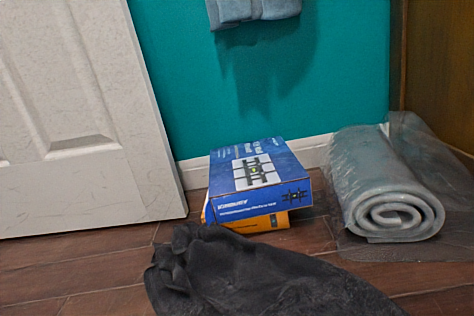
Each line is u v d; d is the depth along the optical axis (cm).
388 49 85.1
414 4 69.5
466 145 61.3
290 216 74.5
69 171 78.0
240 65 85.5
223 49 83.7
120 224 83.9
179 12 79.7
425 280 50.1
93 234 84.2
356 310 46.9
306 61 85.7
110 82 67.4
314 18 81.3
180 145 94.5
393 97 84.9
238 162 77.7
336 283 51.4
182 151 95.3
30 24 63.7
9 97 70.8
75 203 82.1
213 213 64.5
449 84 62.9
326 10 80.6
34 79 68.7
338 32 82.9
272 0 69.8
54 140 74.8
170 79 86.4
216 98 89.0
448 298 46.3
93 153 75.2
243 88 88.1
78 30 63.5
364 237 62.4
